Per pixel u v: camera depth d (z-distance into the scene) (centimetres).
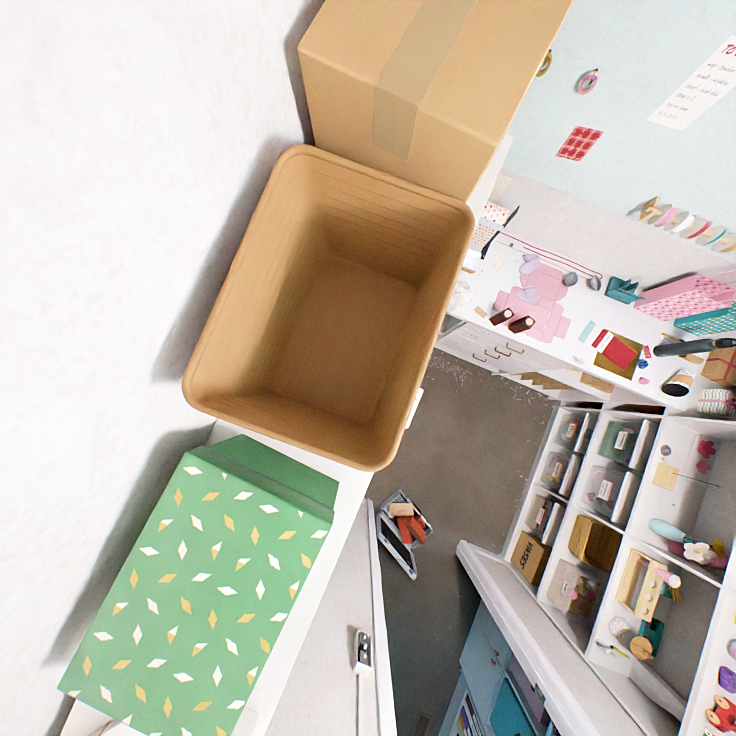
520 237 128.5
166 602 23.5
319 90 22.5
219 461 25.7
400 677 194.2
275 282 28.2
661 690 111.5
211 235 22.2
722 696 90.2
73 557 22.4
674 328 126.6
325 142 27.4
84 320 15.7
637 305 125.0
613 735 92.7
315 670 73.4
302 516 24.4
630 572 125.9
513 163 95.9
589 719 93.4
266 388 34.5
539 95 75.4
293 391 36.4
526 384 203.8
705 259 102.3
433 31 20.5
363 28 20.4
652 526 126.0
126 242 16.1
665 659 120.6
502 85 20.3
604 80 67.5
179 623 23.4
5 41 9.5
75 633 26.8
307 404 35.9
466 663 187.3
